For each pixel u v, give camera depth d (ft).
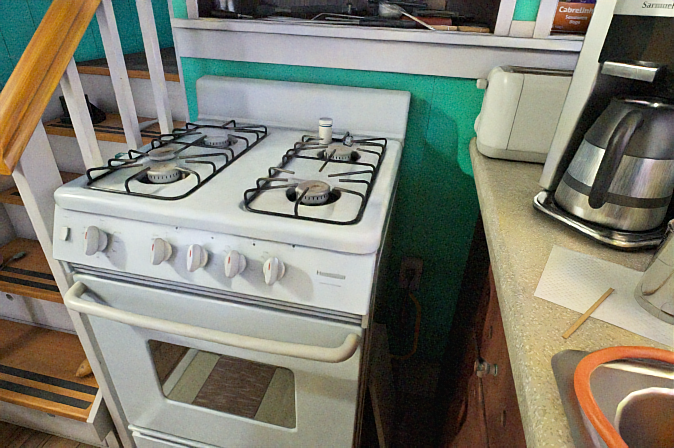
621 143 1.691
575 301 1.624
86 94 5.022
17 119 2.249
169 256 2.229
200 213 2.171
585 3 3.300
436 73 3.374
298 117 3.576
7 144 2.218
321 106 3.492
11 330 4.464
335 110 3.480
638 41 1.782
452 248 4.229
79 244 2.376
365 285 2.078
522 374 1.340
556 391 1.239
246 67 3.764
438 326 4.790
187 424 3.151
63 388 3.845
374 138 3.179
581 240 2.058
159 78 3.451
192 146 3.135
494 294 2.185
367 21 3.381
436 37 3.191
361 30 3.286
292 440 2.936
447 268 4.364
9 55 4.677
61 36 2.442
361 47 3.404
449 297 4.547
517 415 1.538
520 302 1.605
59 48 2.460
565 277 1.767
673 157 1.850
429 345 4.970
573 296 1.652
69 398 3.751
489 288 2.328
